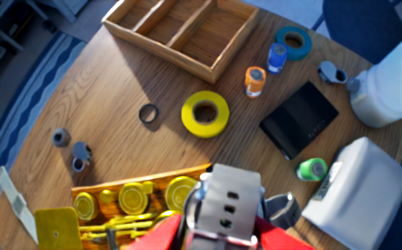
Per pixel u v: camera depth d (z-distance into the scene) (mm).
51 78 1327
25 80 1380
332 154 264
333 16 673
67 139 316
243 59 320
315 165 219
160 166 291
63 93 352
